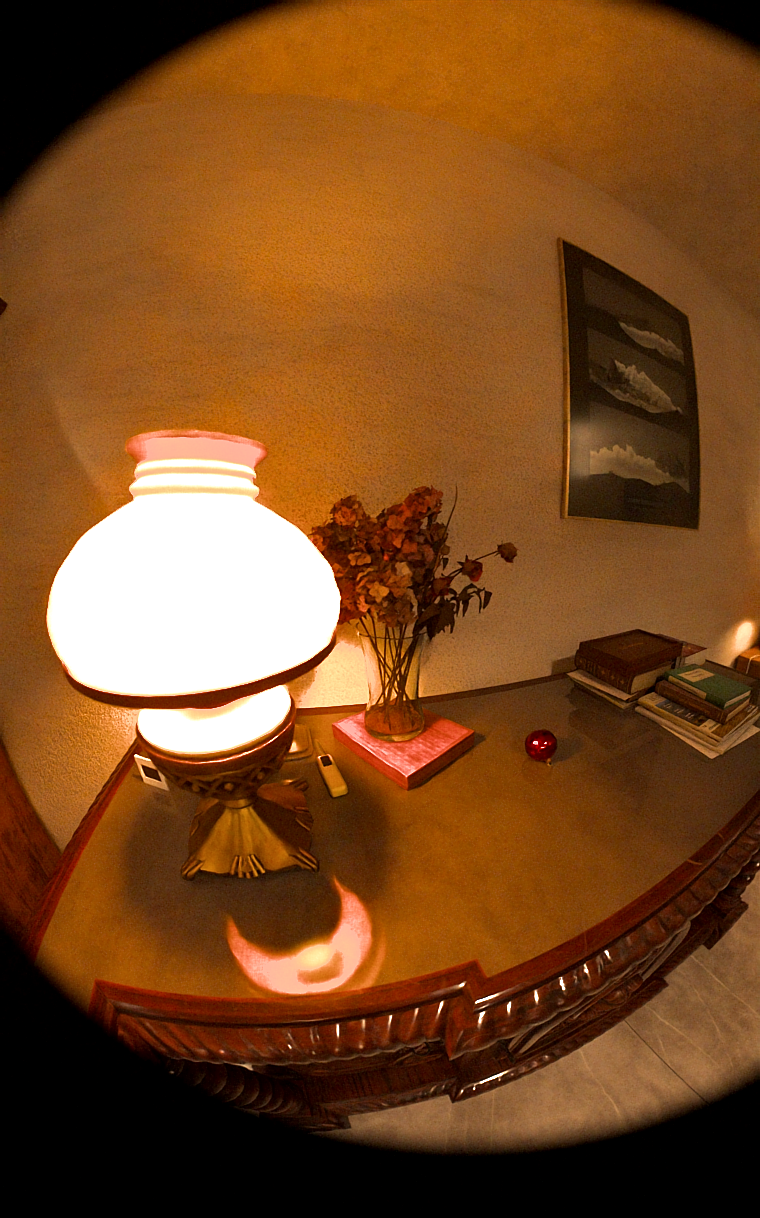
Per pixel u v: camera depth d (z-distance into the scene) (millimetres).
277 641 203
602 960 176
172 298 423
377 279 589
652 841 311
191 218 384
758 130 292
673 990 428
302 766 443
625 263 858
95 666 128
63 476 384
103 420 410
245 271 475
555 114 487
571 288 766
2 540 317
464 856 313
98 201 242
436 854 314
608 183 746
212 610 170
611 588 940
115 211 281
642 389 902
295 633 218
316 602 245
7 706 319
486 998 143
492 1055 249
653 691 708
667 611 1073
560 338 784
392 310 615
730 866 250
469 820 373
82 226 248
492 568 779
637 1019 366
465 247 650
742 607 1355
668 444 970
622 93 354
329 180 487
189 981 94
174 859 215
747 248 834
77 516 410
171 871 199
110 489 439
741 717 522
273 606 204
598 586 918
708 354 1076
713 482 1127
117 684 137
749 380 1249
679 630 1122
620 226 839
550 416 796
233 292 476
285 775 415
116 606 135
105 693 134
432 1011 133
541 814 383
